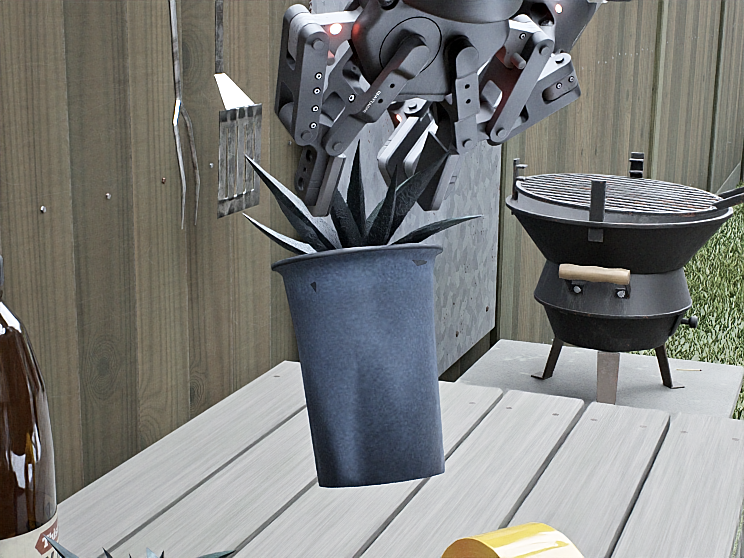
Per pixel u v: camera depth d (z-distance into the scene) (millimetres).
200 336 1327
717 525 1027
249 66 1368
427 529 1010
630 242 1859
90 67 1089
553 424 1257
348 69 586
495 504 1061
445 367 2084
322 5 1471
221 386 1373
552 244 1933
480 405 1311
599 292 1926
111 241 1142
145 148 1188
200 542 981
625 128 3654
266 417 1265
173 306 1257
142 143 1184
